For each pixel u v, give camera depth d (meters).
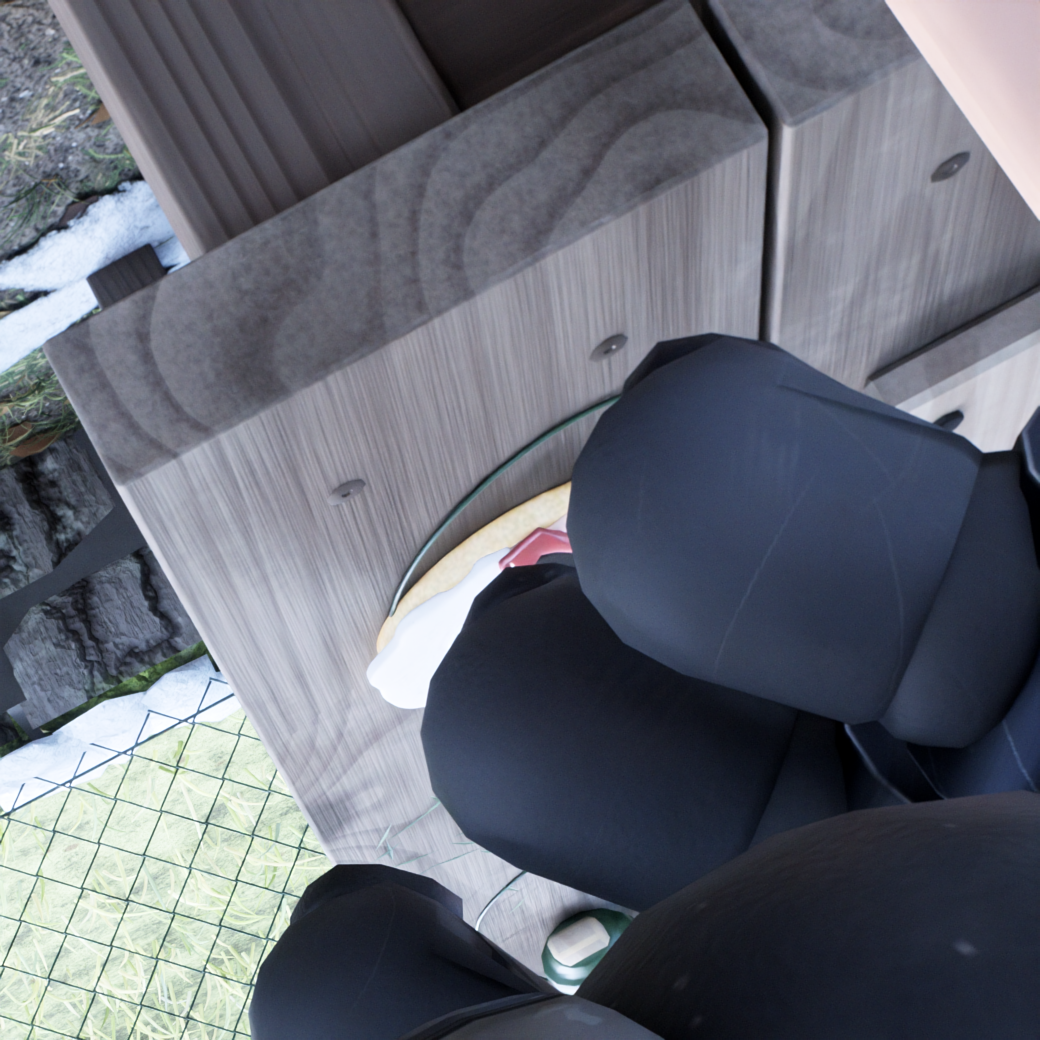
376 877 0.136
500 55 0.525
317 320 0.475
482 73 0.524
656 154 0.472
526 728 0.122
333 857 0.739
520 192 0.474
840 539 0.107
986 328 0.590
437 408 0.507
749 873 0.060
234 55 0.527
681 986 0.058
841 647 0.108
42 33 1.768
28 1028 3.785
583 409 0.539
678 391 0.110
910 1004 0.054
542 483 0.564
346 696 0.626
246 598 0.546
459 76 0.525
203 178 0.523
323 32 0.525
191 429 0.475
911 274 0.555
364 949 0.130
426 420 0.509
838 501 0.107
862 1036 0.054
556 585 0.126
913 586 0.107
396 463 0.520
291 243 0.479
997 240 0.560
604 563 0.111
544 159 0.475
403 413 0.502
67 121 1.868
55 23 1.765
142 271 2.038
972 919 0.055
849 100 0.472
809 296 0.540
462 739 0.124
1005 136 0.248
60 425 2.243
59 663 2.221
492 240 0.473
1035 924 0.055
